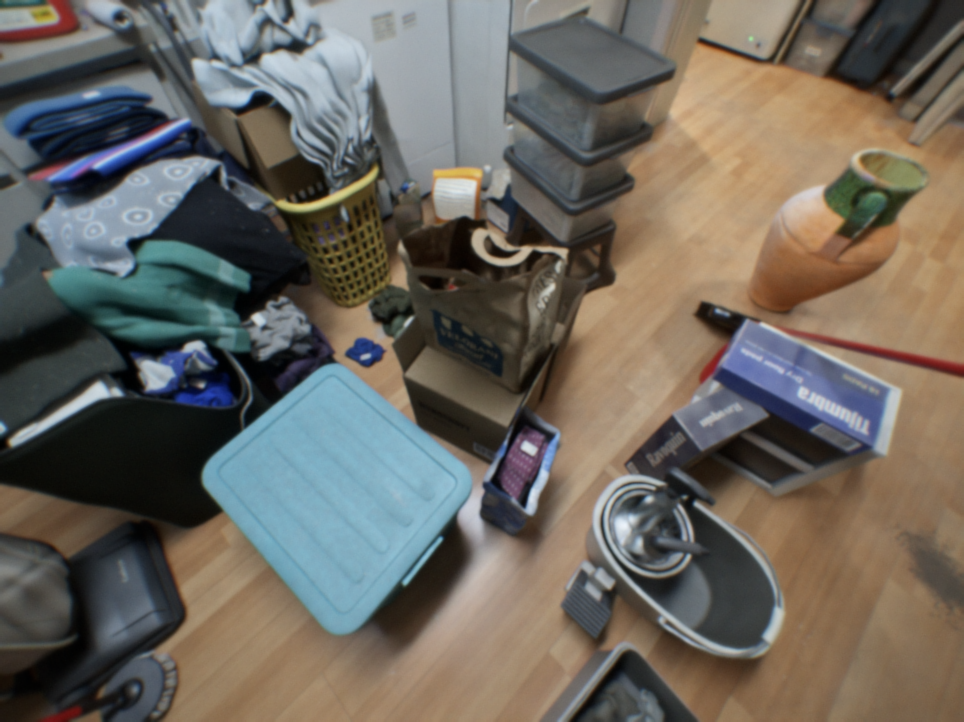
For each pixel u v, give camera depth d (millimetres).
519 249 922
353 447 982
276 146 1124
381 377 1538
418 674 1066
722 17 2904
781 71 2871
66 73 1031
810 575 1195
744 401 1036
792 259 1447
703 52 3023
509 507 1058
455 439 1334
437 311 979
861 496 1316
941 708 1037
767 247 1548
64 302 830
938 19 2601
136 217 944
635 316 1701
